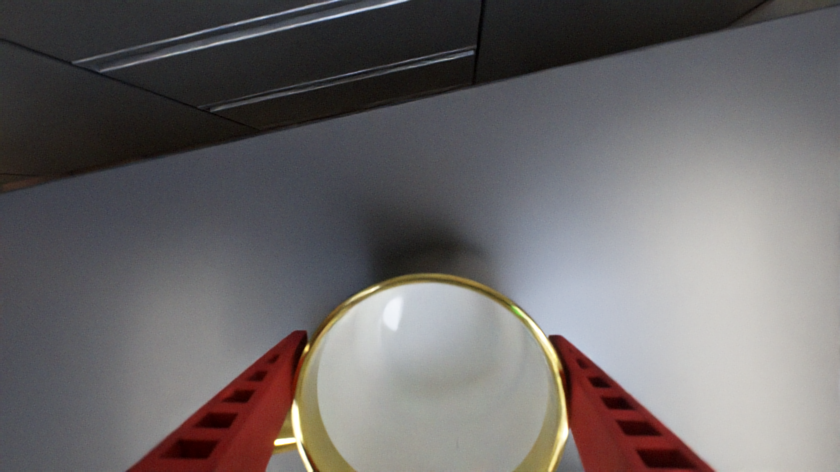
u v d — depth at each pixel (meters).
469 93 0.209
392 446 0.175
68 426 0.242
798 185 0.201
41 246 0.234
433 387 0.216
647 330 0.212
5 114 0.611
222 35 0.519
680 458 0.094
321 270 0.222
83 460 0.243
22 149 0.788
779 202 0.202
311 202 0.220
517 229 0.213
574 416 0.124
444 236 0.216
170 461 0.090
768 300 0.206
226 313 0.229
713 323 0.209
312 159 0.218
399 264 0.160
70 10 0.397
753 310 0.207
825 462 0.210
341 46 0.593
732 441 0.213
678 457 0.095
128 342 0.234
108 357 0.236
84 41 0.456
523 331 0.193
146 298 0.231
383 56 0.660
